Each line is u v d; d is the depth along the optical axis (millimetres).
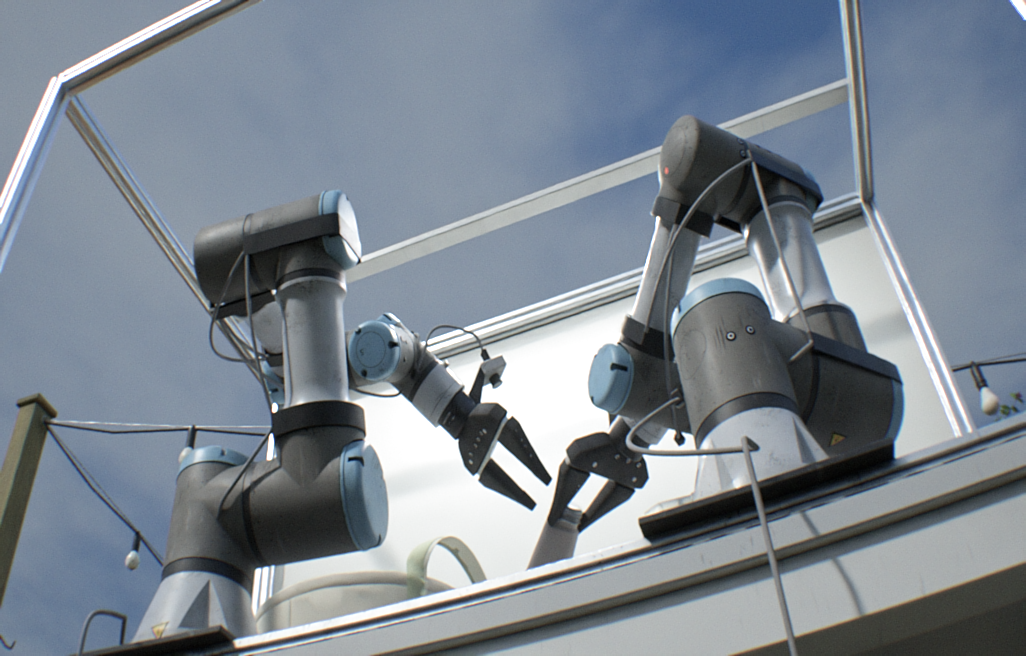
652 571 578
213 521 824
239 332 1899
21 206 1310
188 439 2352
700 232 906
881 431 753
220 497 833
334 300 909
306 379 865
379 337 1073
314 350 875
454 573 1614
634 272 1834
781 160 935
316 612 1135
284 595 1172
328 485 810
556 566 621
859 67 1522
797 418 670
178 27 1426
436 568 1635
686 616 560
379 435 1881
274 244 913
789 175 916
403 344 1107
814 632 521
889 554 528
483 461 1181
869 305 1598
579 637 580
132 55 1461
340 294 920
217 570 796
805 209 896
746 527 582
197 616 756
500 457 1730
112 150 1594
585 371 1773
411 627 622
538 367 1825
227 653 685
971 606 517
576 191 1708
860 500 547
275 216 931
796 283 837
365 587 1144
